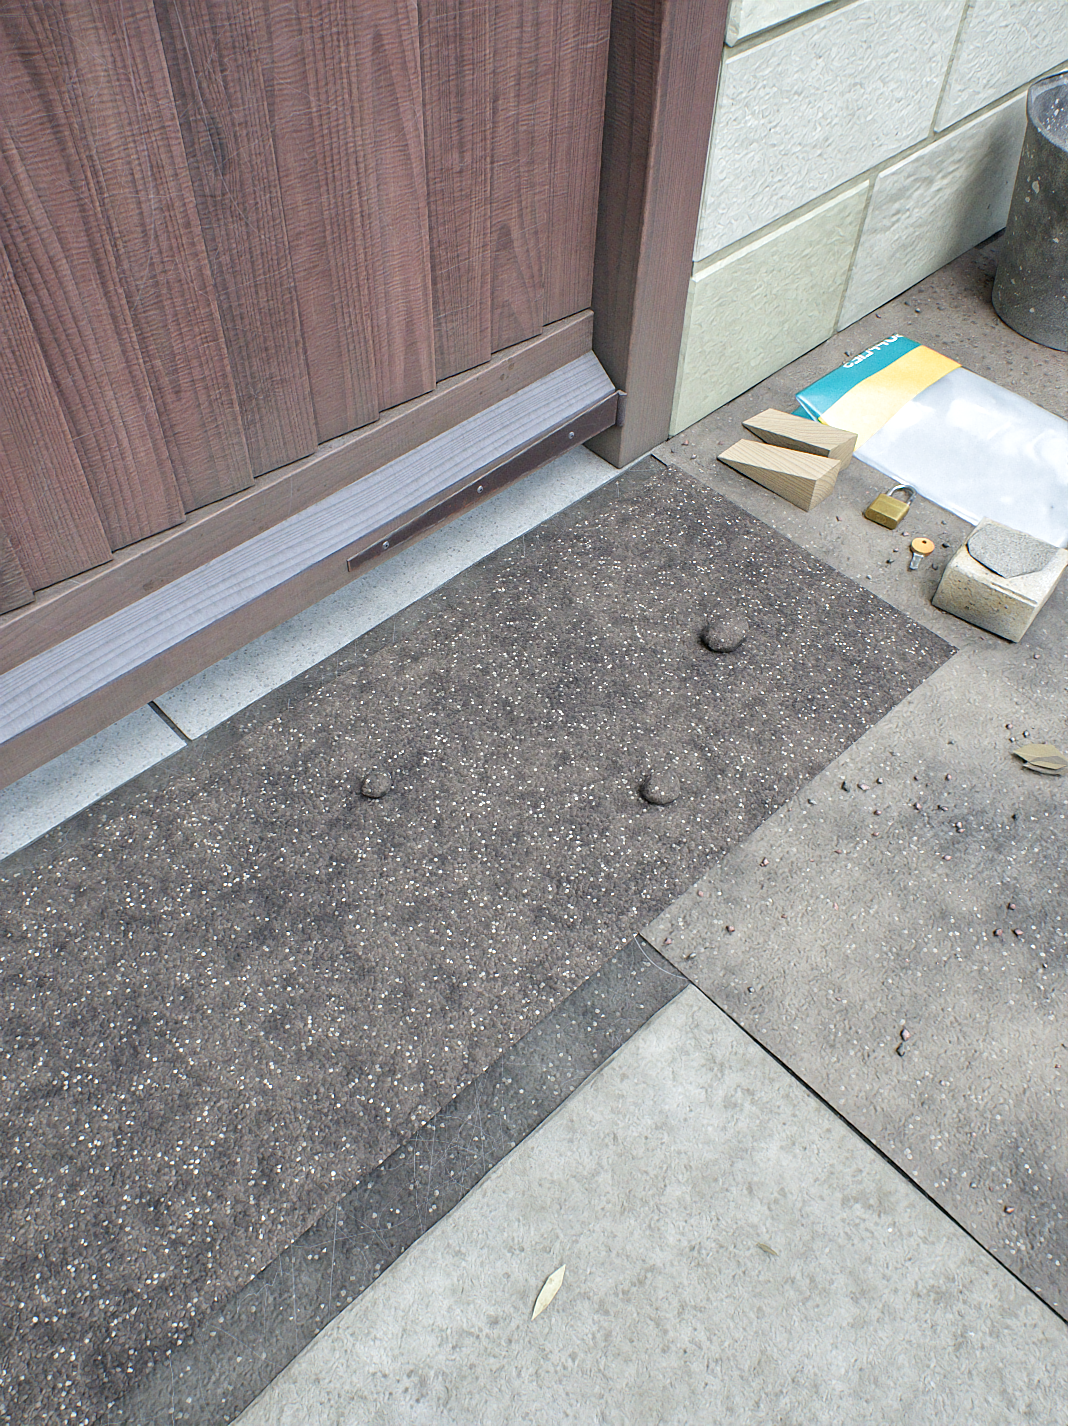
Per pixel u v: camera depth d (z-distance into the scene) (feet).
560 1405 2.758
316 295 3.486
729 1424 2.745
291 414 3.671
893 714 4.083
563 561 4.472
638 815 3.760
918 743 4.002
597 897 3.576
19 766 3.513
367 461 3.992
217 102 2.925
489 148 3.636
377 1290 2.901
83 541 3.396
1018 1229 3.034
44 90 2.621
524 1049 3.305
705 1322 2.873
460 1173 3.092
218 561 3.762
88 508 3.334
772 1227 3.013
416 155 3.426
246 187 3.109
